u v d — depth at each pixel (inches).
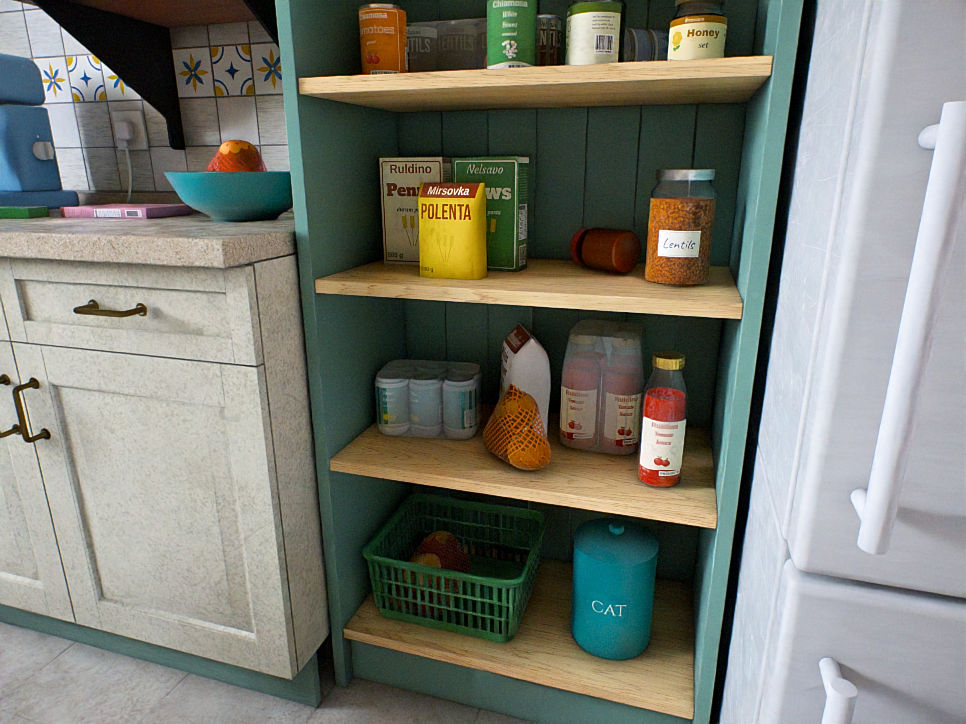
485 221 40.06
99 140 58.60
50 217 48.99
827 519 22.52
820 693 24.50
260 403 38.03
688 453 44.68
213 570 43.38
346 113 42.19
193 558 43.63
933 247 17.21
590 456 44.24
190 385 39.25
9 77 51.89
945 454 20.77
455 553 53.88
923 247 17.41
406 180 44.45
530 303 36.36
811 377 23.74
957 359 19.89
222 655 45.54
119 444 42.63
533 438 41.26
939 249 17.16
